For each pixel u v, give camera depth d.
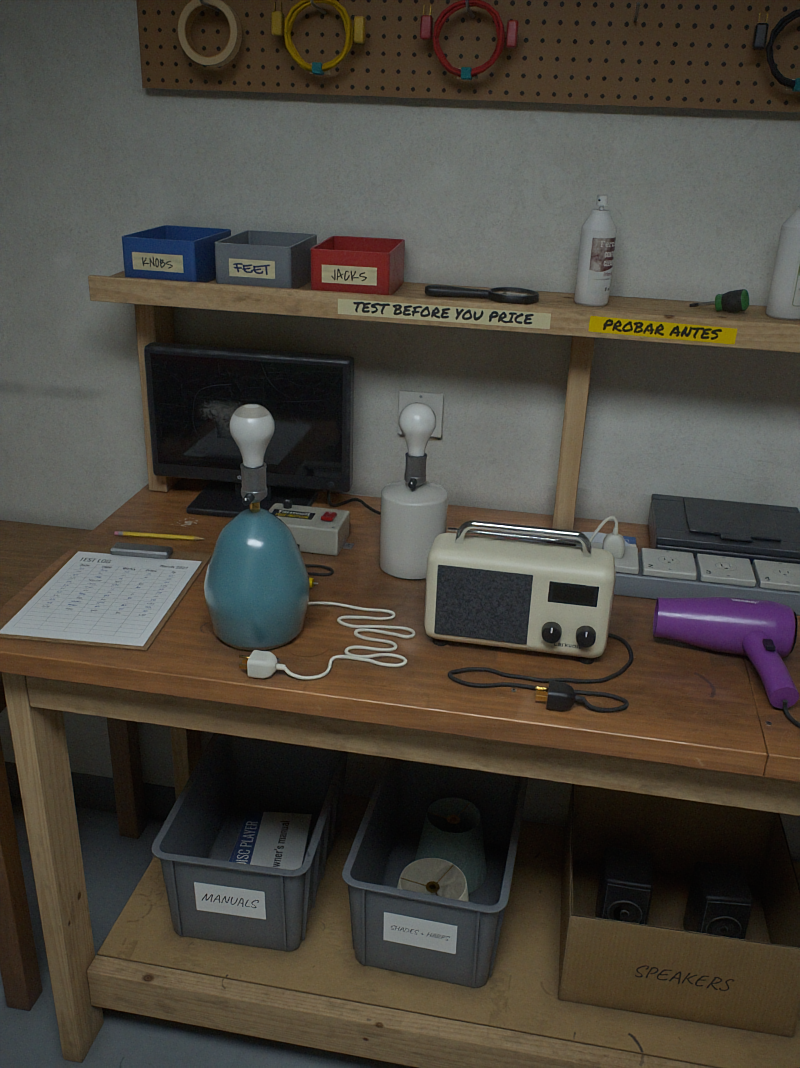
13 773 2.409
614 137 1.598
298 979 1.751
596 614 1.336
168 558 1.641
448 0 1.537
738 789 1.293
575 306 1.593
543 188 1.649
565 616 1.346
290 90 1.633
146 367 1.766
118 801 2.276
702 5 1.477
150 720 1.429
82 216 1.814
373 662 1.364
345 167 1.694
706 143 1.577
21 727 1.480
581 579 1.320
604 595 1.325
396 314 1.563
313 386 1.732
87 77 1.712
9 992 1.863
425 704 1.281
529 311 1.524
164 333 1.822
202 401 1.775
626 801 1.961
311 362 1.716
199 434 1.802
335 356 1.726
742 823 1.936
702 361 1.715
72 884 1.666
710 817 1.942
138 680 1.340
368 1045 1.696
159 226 1.750
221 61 1.579
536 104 1.599
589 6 1.505
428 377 1.817
